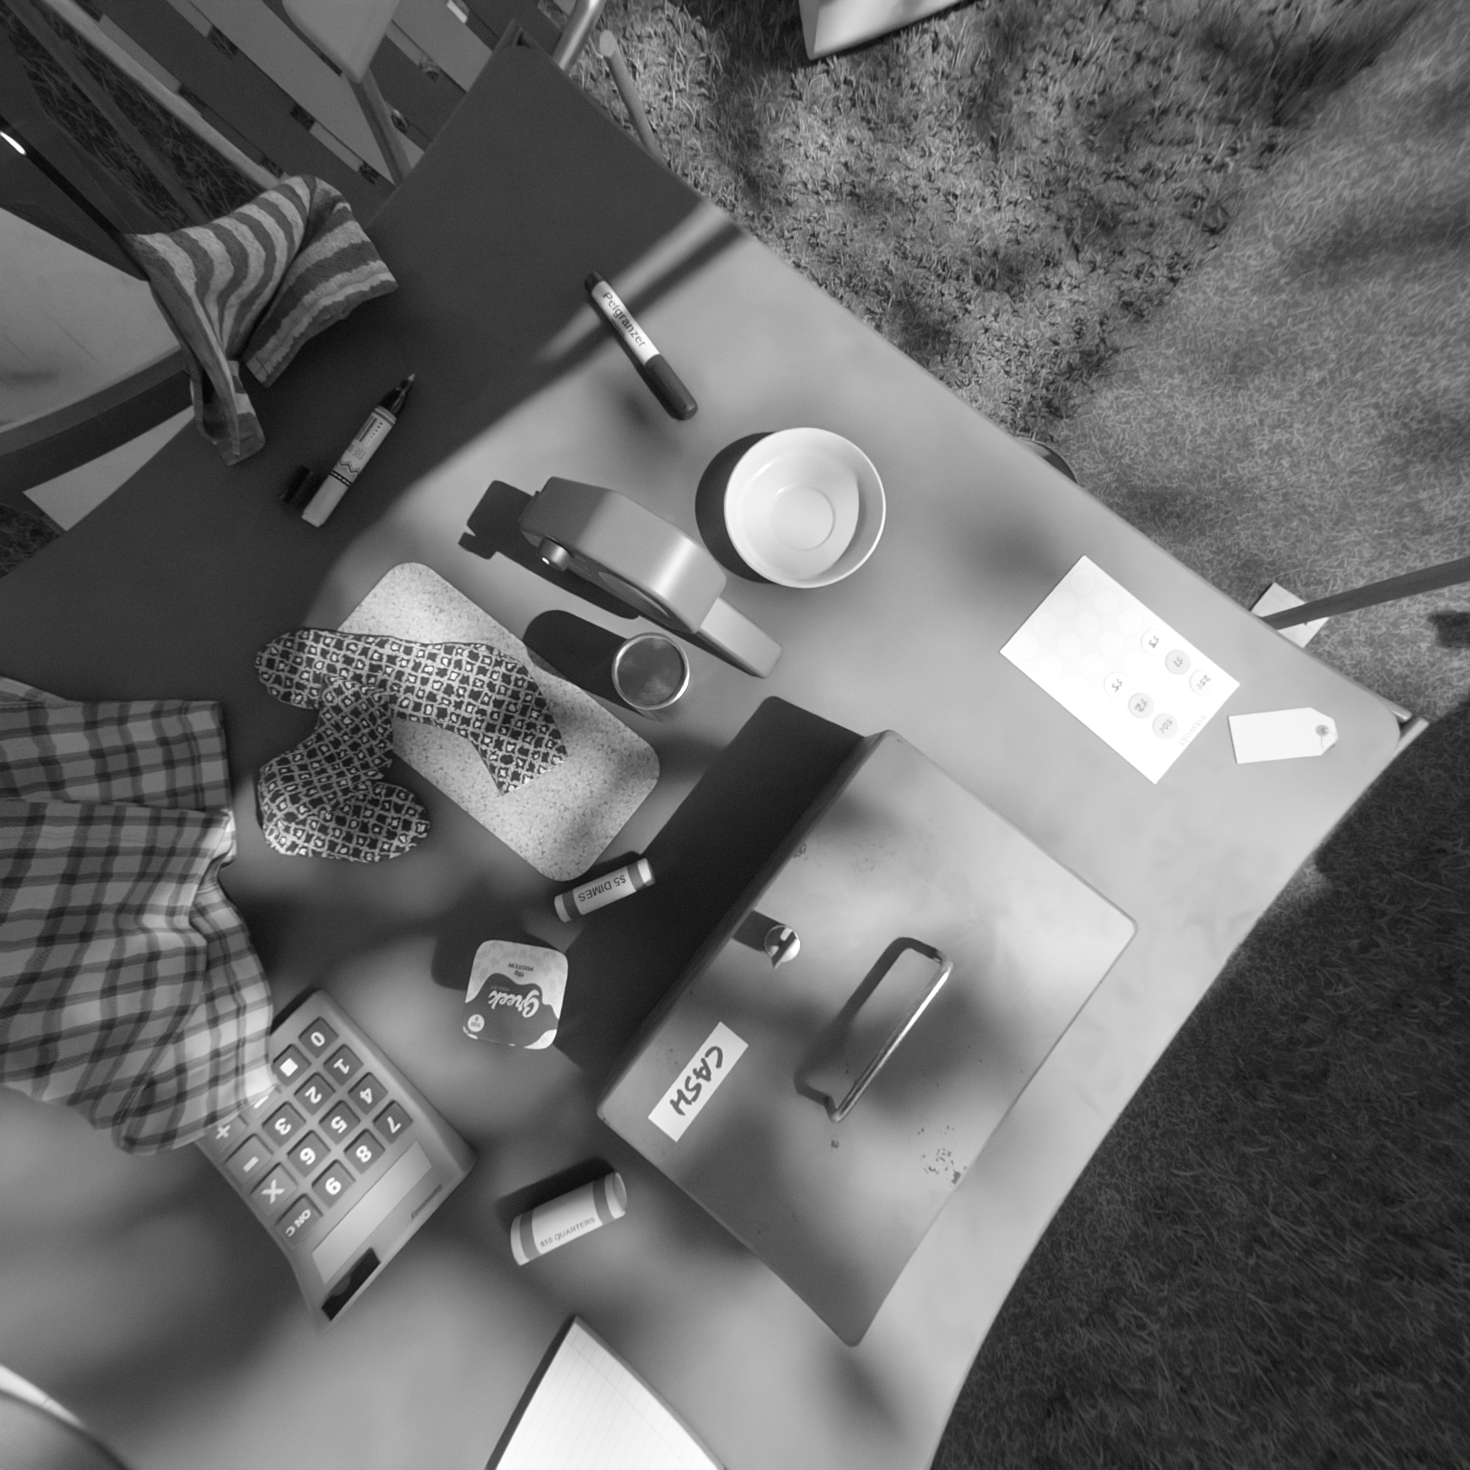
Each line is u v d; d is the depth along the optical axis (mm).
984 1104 463
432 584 577
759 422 594
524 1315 534
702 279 604
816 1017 467
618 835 564
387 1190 520
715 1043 465
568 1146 543
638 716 572
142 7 935
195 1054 544
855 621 580
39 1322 537
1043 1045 466
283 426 590
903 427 595
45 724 553
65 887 552
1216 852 566
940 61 1373
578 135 614
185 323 487
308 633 562
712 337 600
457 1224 539
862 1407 532
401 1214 514
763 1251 454
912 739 572
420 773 564
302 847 552
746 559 554
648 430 593
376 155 931
